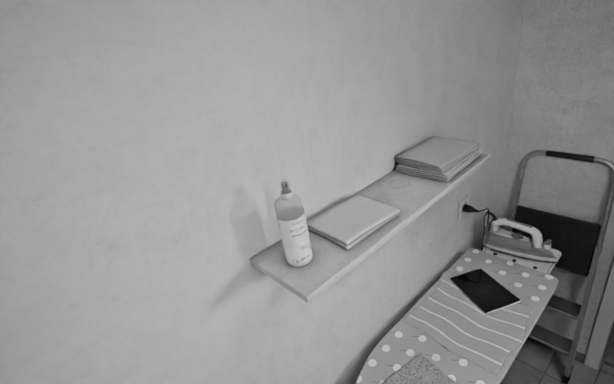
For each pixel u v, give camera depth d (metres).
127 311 0.637
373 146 1.019
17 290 0.517
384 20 0.923
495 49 1.413
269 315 0.891
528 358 2.012
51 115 0.496
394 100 1.036
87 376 0.616
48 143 0.501
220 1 0.620
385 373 1.117
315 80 0.811
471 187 1.580
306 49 0.773
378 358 1.169
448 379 1.065
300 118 0.808
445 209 1.449
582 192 1.612
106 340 0.624
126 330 0.645
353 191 1.005
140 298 0.648
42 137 0.495
